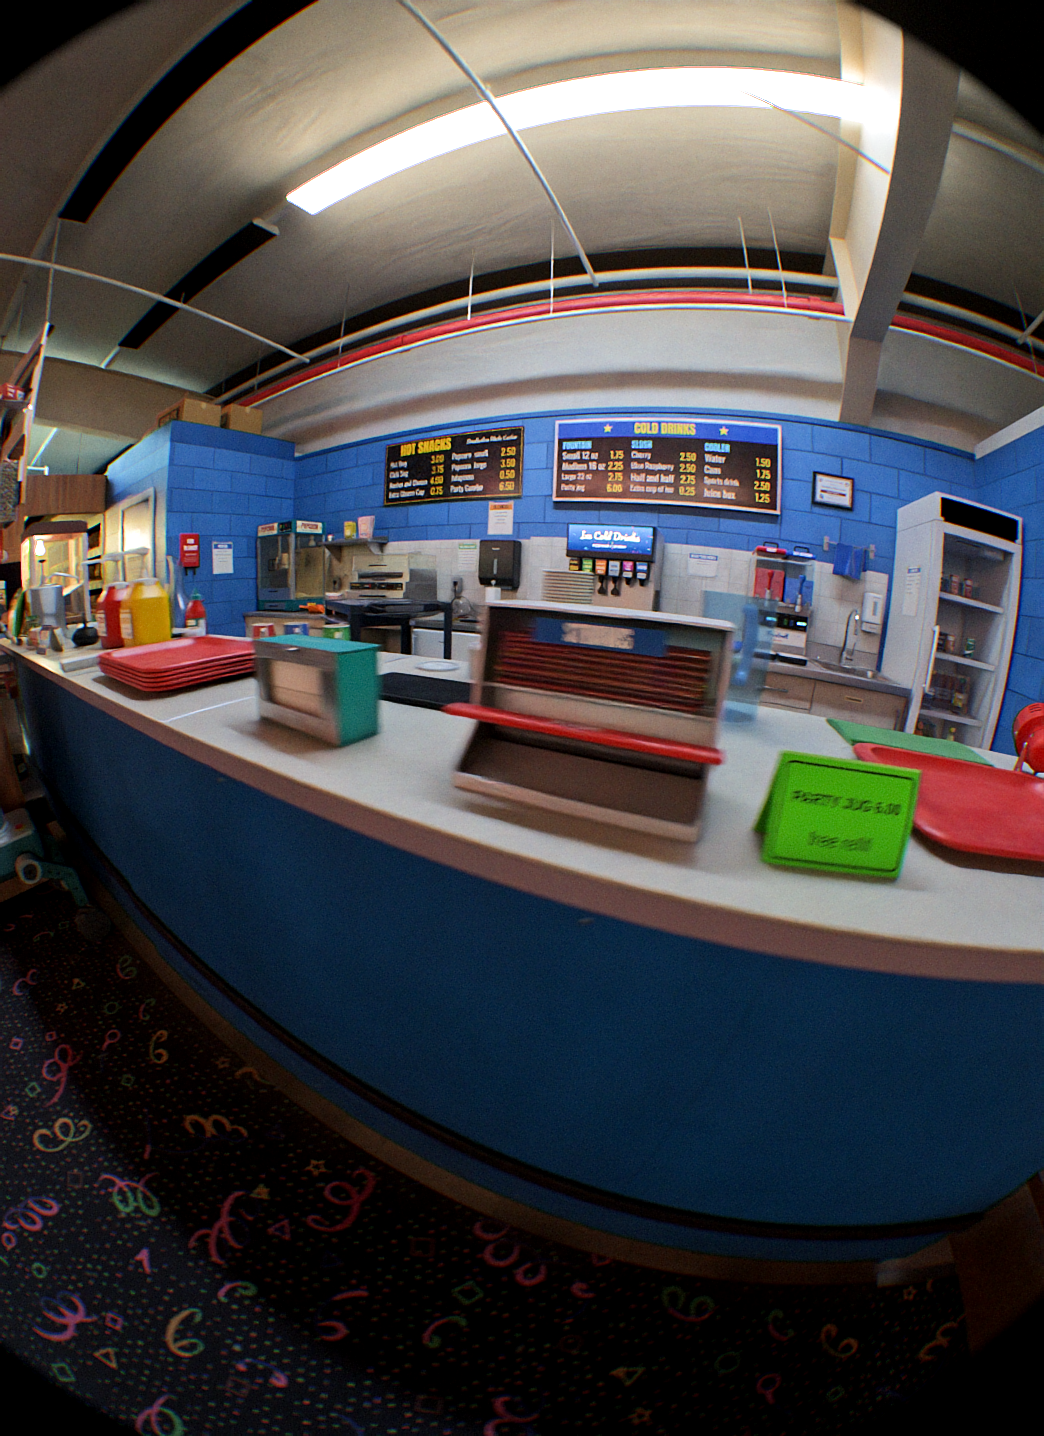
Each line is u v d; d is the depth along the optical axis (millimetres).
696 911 275
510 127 1030
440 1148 629
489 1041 455
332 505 3925
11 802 1183
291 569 3674
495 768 443
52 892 1328
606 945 351
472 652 863
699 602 2789
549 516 3095
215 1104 774
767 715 732
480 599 3493
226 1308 283
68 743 1086
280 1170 653
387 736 557
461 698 718
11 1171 313
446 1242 548
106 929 1203
